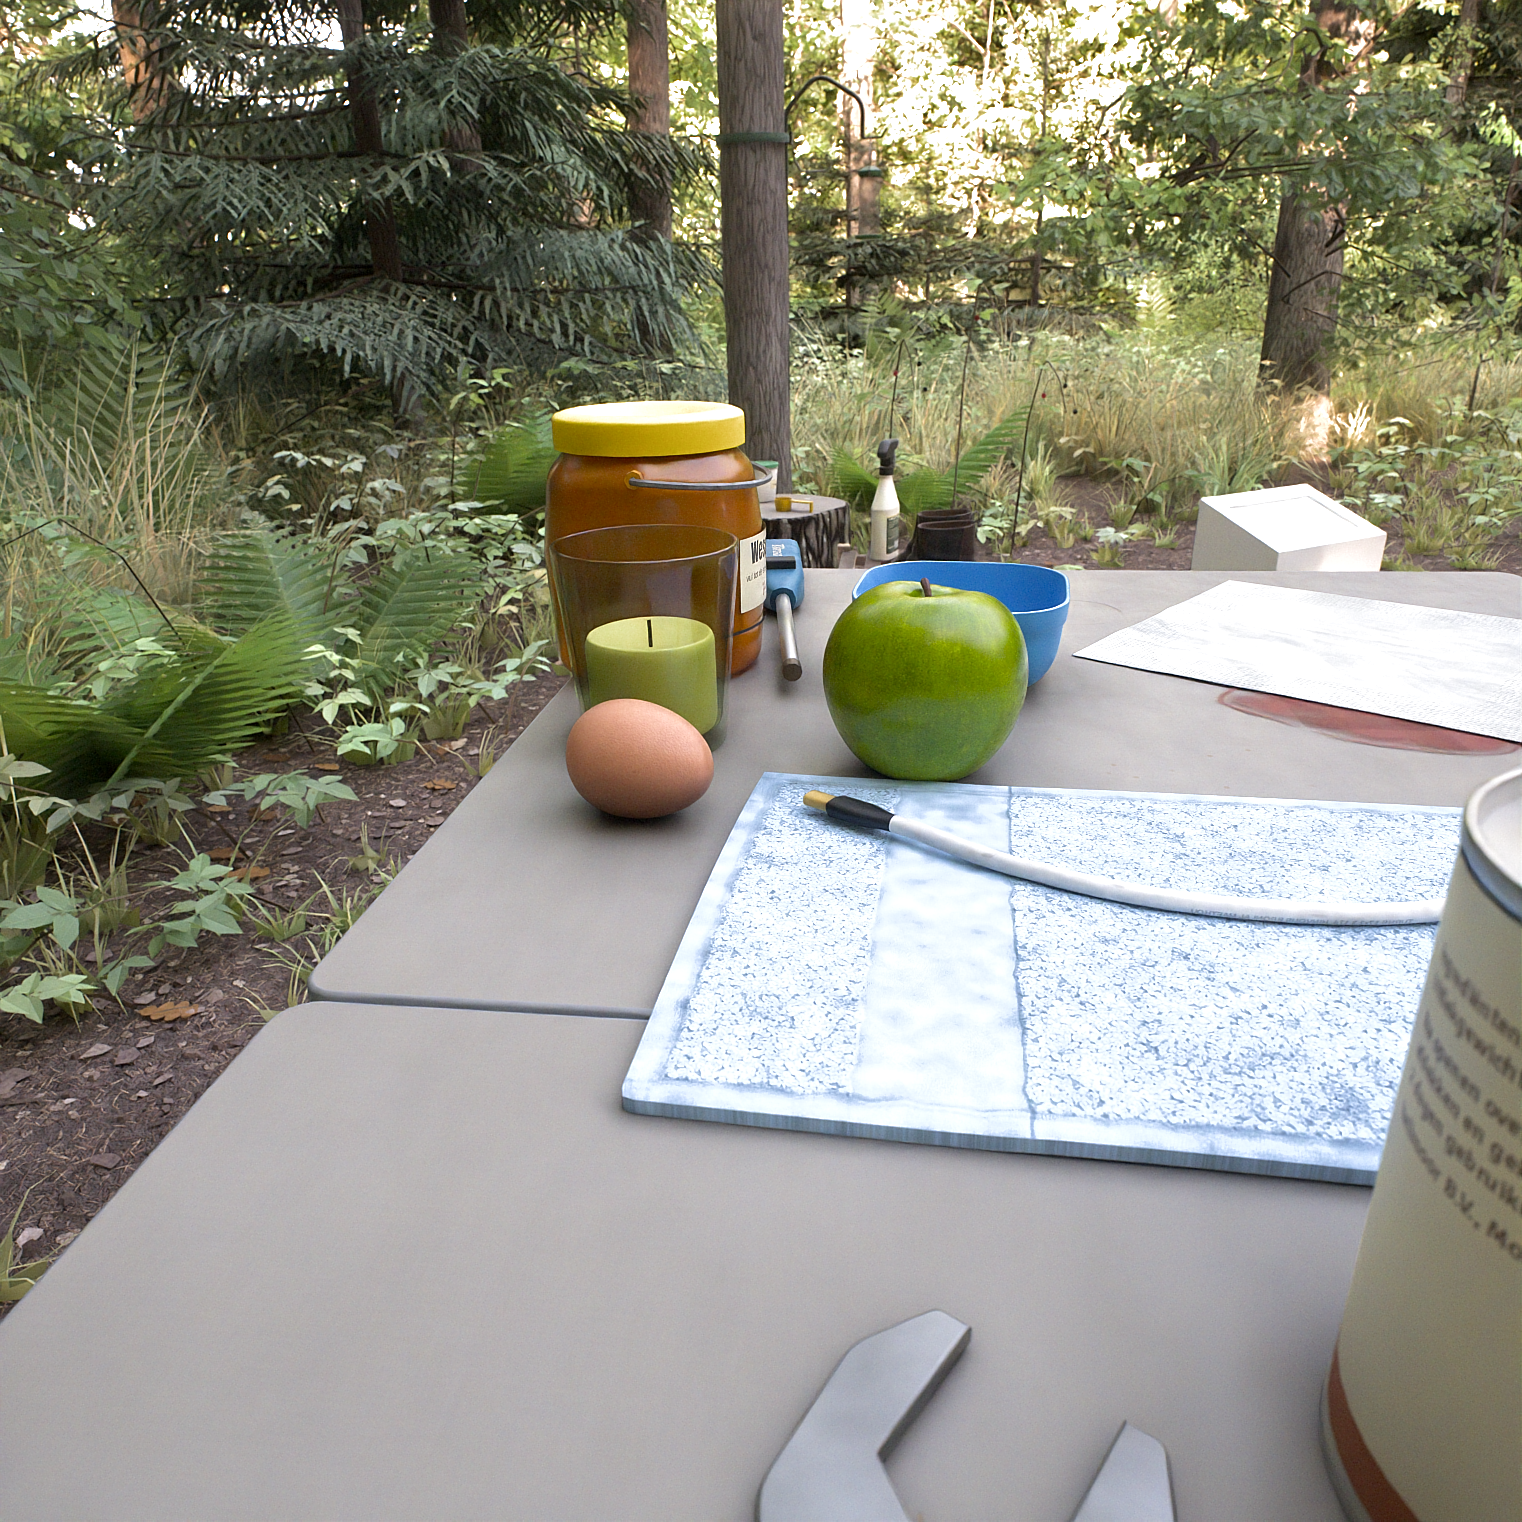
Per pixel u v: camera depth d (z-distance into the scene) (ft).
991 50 60.819
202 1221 0.767
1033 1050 0.890
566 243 17.448
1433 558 14.016
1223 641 1.927
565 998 0.997
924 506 16.123
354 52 15.051
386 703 9.399
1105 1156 0.796
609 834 1.298
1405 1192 0.513
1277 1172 0.778
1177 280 32.224
